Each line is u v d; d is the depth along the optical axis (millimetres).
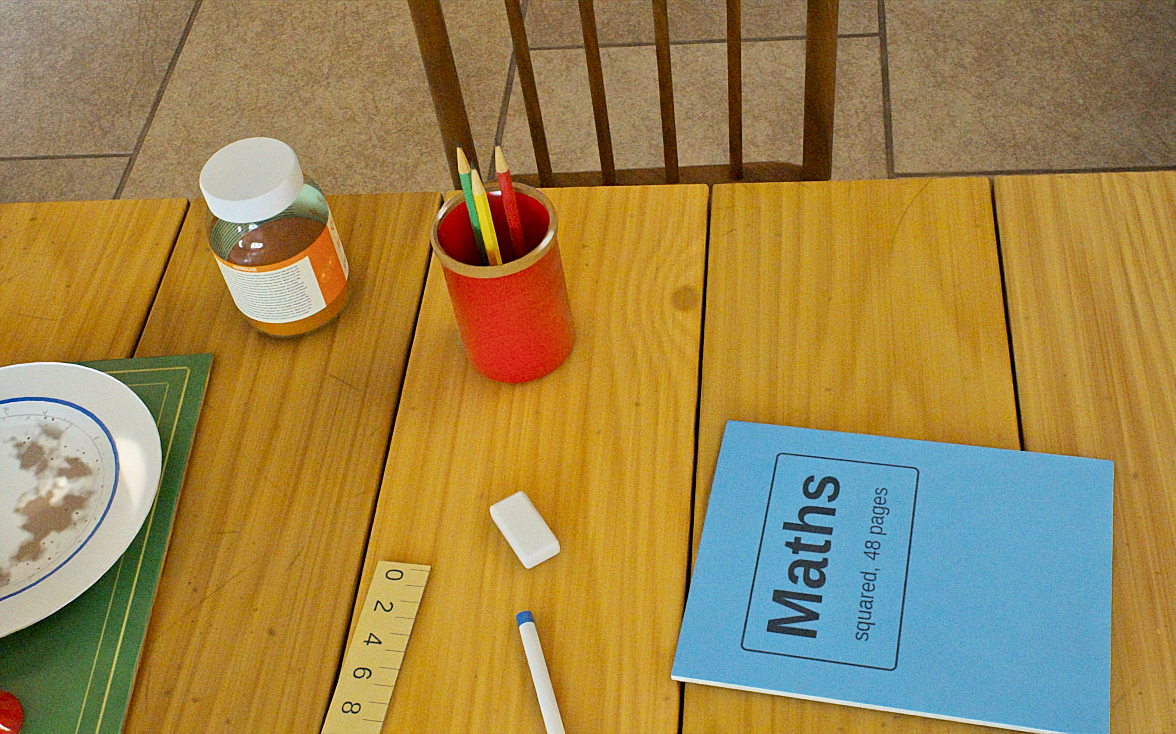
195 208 1037
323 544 840
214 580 832
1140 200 939
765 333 903
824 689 741
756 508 815
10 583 830
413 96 2297
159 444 872
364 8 2461
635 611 788
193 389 920
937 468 819
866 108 2159
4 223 1050
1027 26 2236
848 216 959
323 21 2450
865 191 972
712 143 2148
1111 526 783
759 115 2175
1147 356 858
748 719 741
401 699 770
